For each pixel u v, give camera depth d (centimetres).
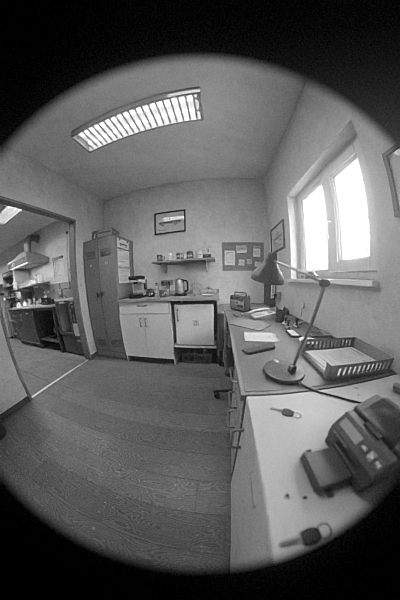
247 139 109.2
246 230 201.2
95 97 46.7
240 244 205.9
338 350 58.4
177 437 93.6
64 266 248.5
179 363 203.7
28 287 259.7
